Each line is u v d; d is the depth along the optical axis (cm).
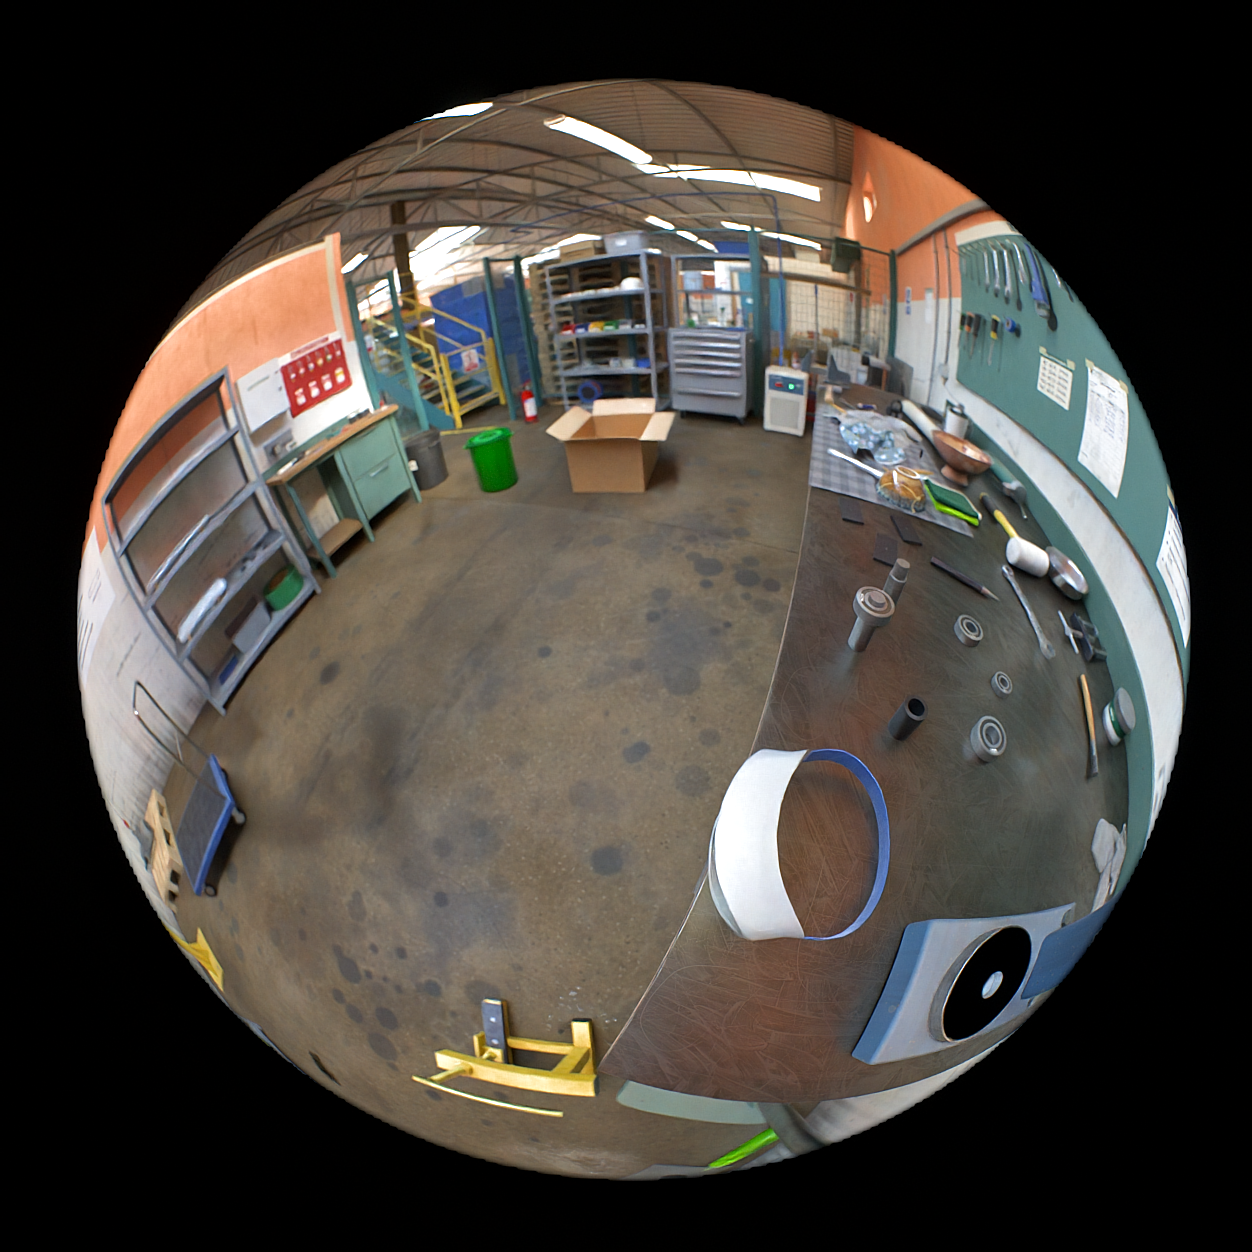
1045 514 56.6
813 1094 9.1
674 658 154.1
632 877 99.7
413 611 187.0
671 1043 16.4
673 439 309.0
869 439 77.9
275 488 179.2
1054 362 31.6
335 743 133.7
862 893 23.3
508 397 382.5
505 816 114.7
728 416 352.5
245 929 58.6
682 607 172.4
